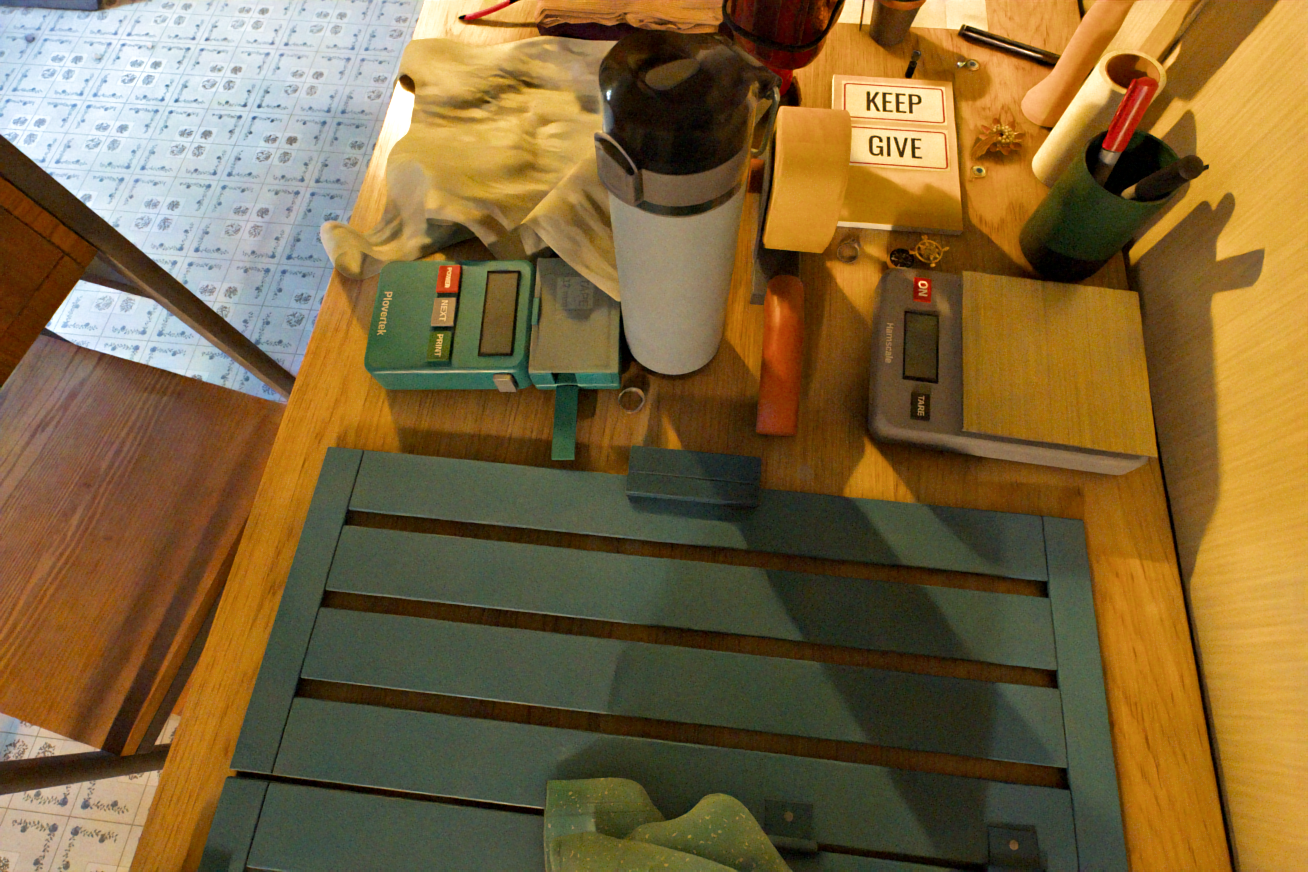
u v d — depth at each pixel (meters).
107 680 0.721
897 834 0.401
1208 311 0.473
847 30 0.664
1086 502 0.483
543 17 0.606
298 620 0.455
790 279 0.510
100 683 0.720
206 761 0.430
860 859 0.397
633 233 0.360
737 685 0.434
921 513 0.474
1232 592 0.430
